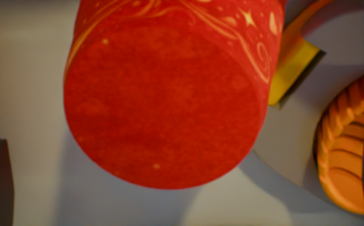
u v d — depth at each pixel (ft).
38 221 1.188
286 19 0.959
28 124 1.085
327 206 1.121
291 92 0.971
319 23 0.906
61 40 1.004
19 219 1.189
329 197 0.988
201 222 1.160
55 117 1.074
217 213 1.147
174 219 1.161
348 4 0.903
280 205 1.128
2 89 1.055
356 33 0.907
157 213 1.157
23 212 1.180
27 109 1.071
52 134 1.091
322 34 0.911
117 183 1.131
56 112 1.069
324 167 0.962
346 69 0.935
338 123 0.932
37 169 1.130
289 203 1.124
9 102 1.067
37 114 1.074
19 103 1.066
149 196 1.140
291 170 1.028
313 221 1.140
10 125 1.089
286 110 0.976
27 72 1.036
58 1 0.973
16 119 1.082
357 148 1.017
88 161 1.113
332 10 0.905
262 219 1.146
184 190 1.128
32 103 1.064
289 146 1.006
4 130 1.095
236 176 1.105
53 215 1.178
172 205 1.146
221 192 1.124
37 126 1.086
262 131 0.997
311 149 1.006
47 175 1.134
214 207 1.141
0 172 0.434
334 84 0.948
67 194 1.152
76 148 1.102
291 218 1.140
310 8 0.935
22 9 0.983
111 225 1.179
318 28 0.908
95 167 1.118
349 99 0.949
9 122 1.086
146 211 1.157
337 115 0.946
